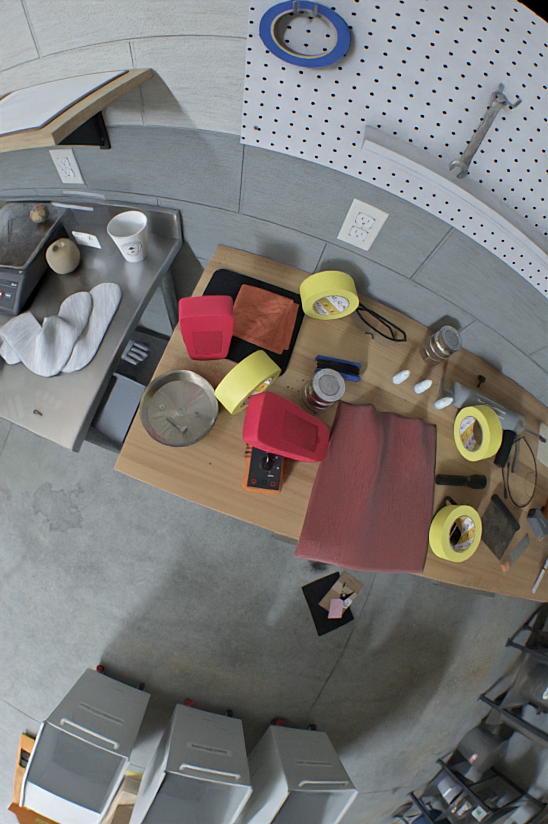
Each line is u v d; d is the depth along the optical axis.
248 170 0.483
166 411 0.633
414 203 0.383
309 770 0.815
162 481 0.620
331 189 0.459
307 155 0.388
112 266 0.714
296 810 0.796
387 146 0.275
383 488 0.614
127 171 0.554
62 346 0.642
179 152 0.477
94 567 1.427
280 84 0.269
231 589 1.415
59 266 0.665
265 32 0.169
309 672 1.322
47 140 0.248
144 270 0.710
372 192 0.425
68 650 1.334
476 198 0.246
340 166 0.384
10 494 1.487
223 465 0.626
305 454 0.563
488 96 0.130
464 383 0.663
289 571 1.430
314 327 0.682
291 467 0.626
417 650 1.322
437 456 0.629
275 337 0.667
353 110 0.272
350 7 0.100
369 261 0.594
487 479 0.618
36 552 1.434
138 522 1.472
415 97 0.202
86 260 0.720
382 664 1.316
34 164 0.549
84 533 1.458
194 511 1.484
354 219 0.501
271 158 0.438
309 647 1.352
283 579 1.423
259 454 0.593
